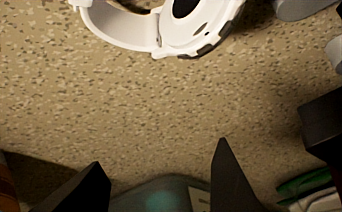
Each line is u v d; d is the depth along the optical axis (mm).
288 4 252
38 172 401
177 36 223
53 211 130
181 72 316
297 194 542
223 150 135
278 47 312
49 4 243
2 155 358
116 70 301
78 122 345
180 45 221
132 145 392
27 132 344
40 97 310
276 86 354
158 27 241
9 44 262
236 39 297
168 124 373
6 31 253
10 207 332
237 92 351
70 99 318
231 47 303
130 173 438
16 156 371
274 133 423
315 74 350
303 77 351
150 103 341
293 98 375
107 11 235
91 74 299
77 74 297
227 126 395
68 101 320
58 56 278
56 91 308
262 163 477
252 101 367
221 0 211
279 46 312
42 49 271
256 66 327
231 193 111
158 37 237
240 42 300
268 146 445
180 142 403
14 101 308
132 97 330
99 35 226
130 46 233
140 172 440
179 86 330
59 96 313
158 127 374
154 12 246
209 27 212
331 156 242
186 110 360
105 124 355
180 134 391
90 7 222
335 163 252
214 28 213
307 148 228
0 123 327
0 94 299
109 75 304
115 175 436
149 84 321
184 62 307
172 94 337
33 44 266
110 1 249
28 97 307
